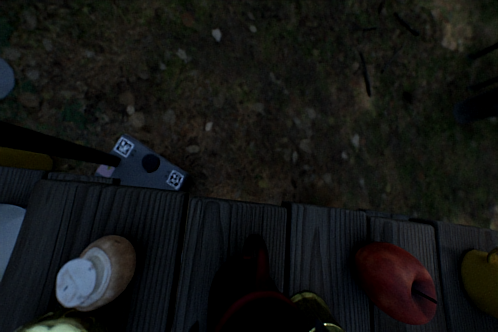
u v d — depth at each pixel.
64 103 0.777
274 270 0.196
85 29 0.830
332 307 0.211
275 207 0.206
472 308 0.269
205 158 0.915
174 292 0.185
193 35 0.966
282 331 0.148
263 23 1.106
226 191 0.929
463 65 1.601
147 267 0.162
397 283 0.172
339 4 1.301
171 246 0.170
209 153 0.923
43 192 0.149
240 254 0.187
